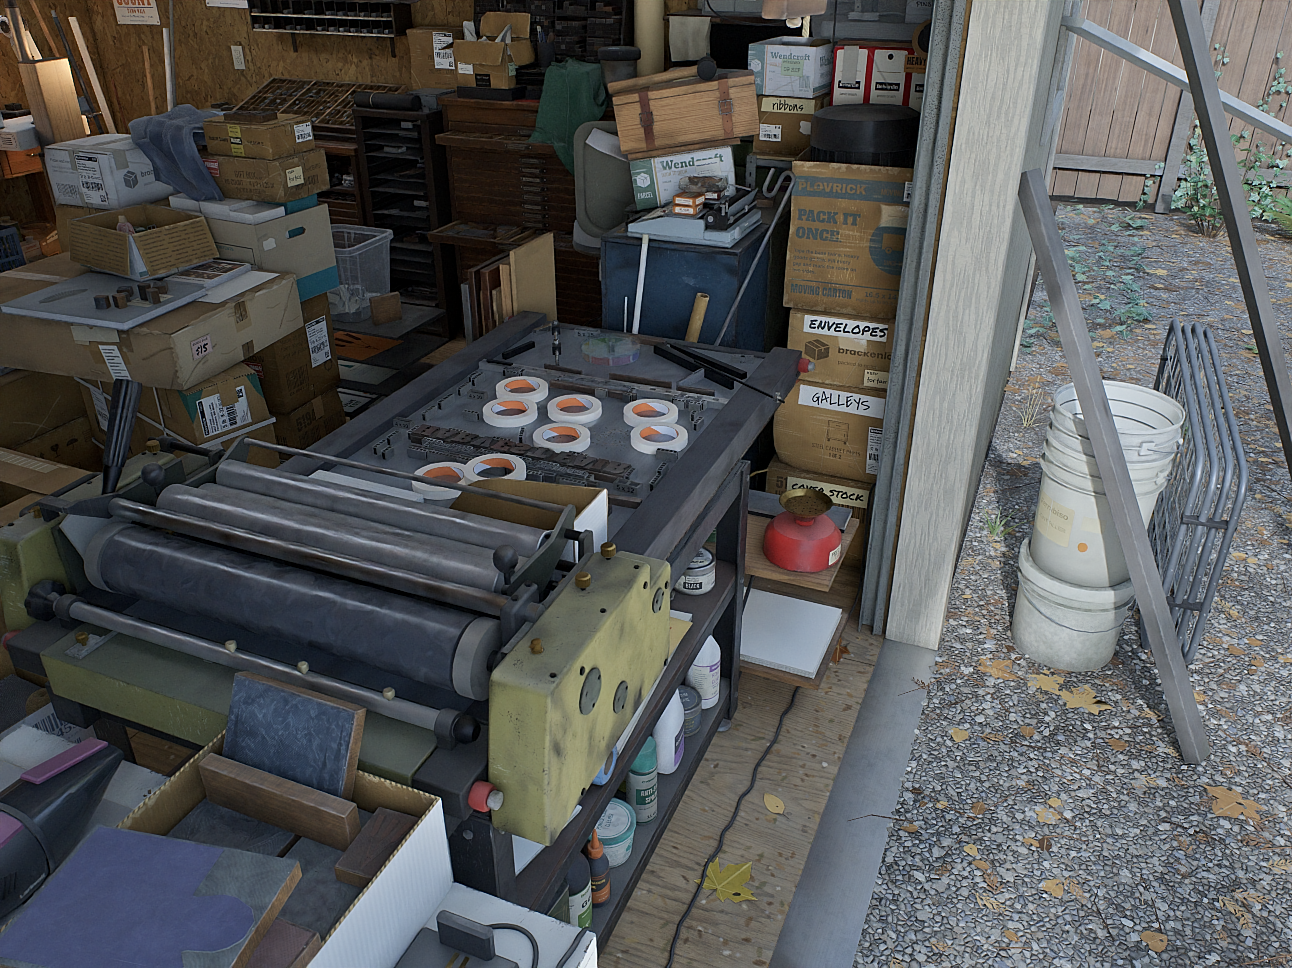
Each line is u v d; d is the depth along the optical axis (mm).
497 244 4411
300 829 1210
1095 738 2557
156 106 5790
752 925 2084
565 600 1345
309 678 1348
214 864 1049
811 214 2809
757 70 3333
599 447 2067
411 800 1219
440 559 1420
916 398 2574
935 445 2589
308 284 3321
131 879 1032
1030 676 2760
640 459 2021
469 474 1891
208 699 1365
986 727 2592
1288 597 3087
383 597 1382
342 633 1363
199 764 1234
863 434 3014
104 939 972
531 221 4577
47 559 1527
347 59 5184
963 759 2494
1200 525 2585
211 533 1489
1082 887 2164
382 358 3589
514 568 1374
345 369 3788
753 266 2793
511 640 1284
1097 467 2498
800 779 2438
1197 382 2993
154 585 1476
